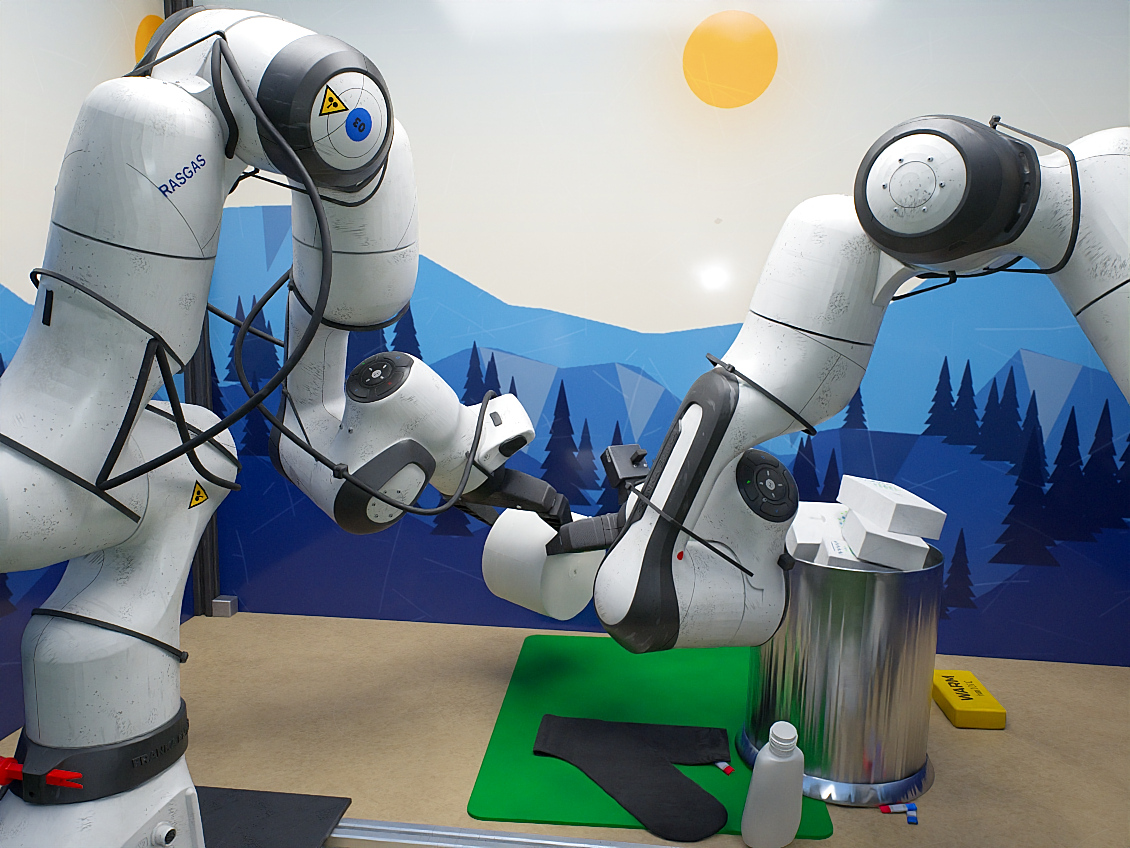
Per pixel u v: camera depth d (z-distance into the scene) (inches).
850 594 37.79
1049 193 26.39
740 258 53.39
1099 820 38.09
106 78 49.92
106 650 28.42
